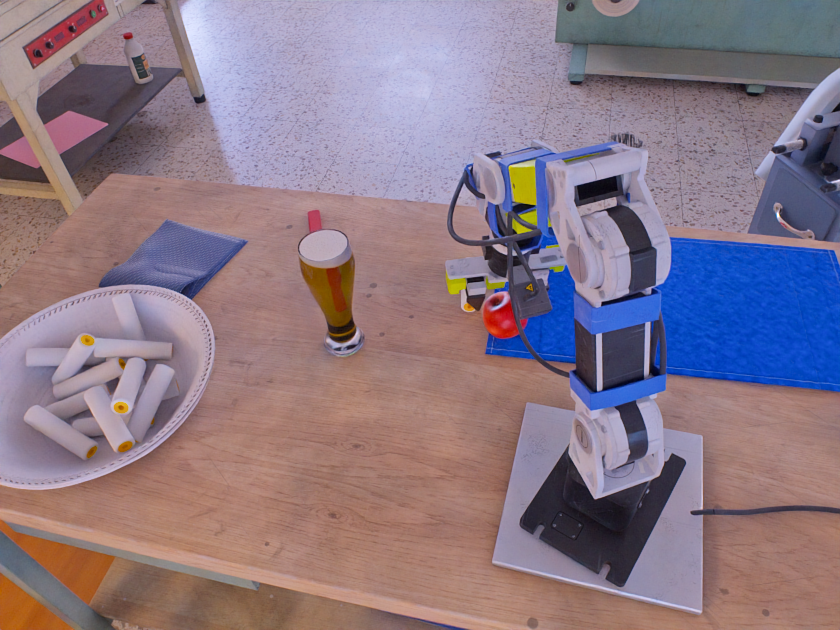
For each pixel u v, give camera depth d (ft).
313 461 2.696
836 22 10.223
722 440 2.655
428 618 2.326
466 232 3.680
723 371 2.882
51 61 7.668
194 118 10.799
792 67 10.428
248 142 10.155
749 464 2.571
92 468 2.426
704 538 2.372
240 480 2.651
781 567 2.280
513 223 2.431
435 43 12.298
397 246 3.628
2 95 7.159
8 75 7.106
